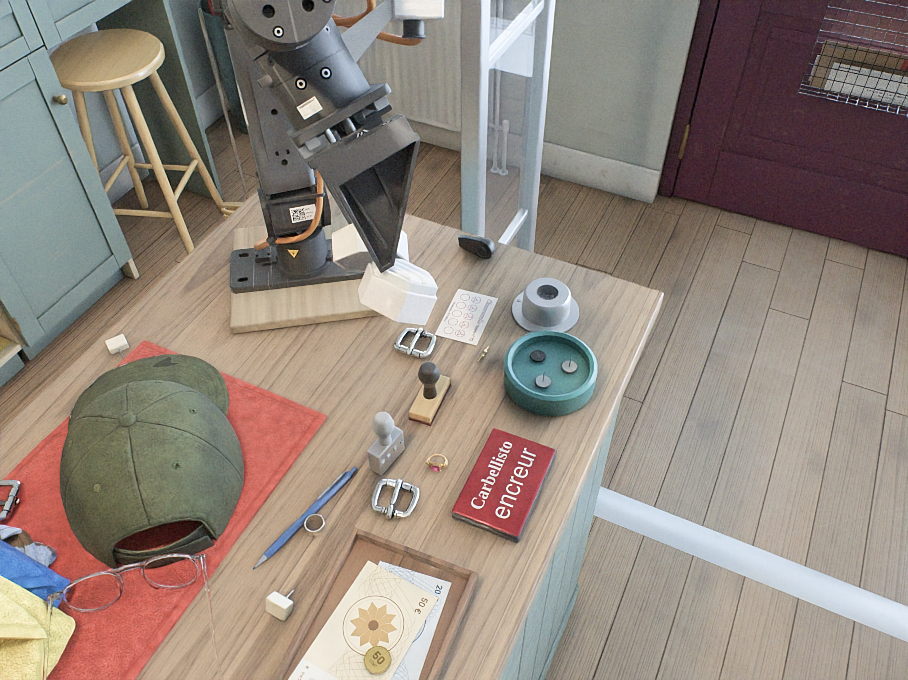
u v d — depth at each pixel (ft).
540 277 3.361
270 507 2.623
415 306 1.856
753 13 6.900
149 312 3.250
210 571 2.457
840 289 7.579
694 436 6.444
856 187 7.551
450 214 8.444
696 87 7.582
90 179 6.802
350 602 2.363
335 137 1.708
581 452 2.755
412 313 1.862
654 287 7.633
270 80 1.745
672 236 8.141
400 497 2.642
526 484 2.613
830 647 5.270
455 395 2.934
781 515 5.943
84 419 2.496
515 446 2.716
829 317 7.330
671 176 8.366
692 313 7.388
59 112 6.297
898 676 5.136
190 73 9.148
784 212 8.073
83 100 6.831
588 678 5.155
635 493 6.088
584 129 8.315
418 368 3.025
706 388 6.780
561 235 8.175
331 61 1.719
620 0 7.214
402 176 1.772
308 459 2.750
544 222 8.322
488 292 3.303
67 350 7.179
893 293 7.533
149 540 2.532
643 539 5.826
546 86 4.276
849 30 6.685
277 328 3.179
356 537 2.504
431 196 8.651
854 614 5.409
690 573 5.639
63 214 6.688
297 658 2.259
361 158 1.668
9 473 2.711
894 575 5.607
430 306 1.888
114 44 6.870
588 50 7.688
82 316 7.471
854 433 6.441
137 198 8.697
